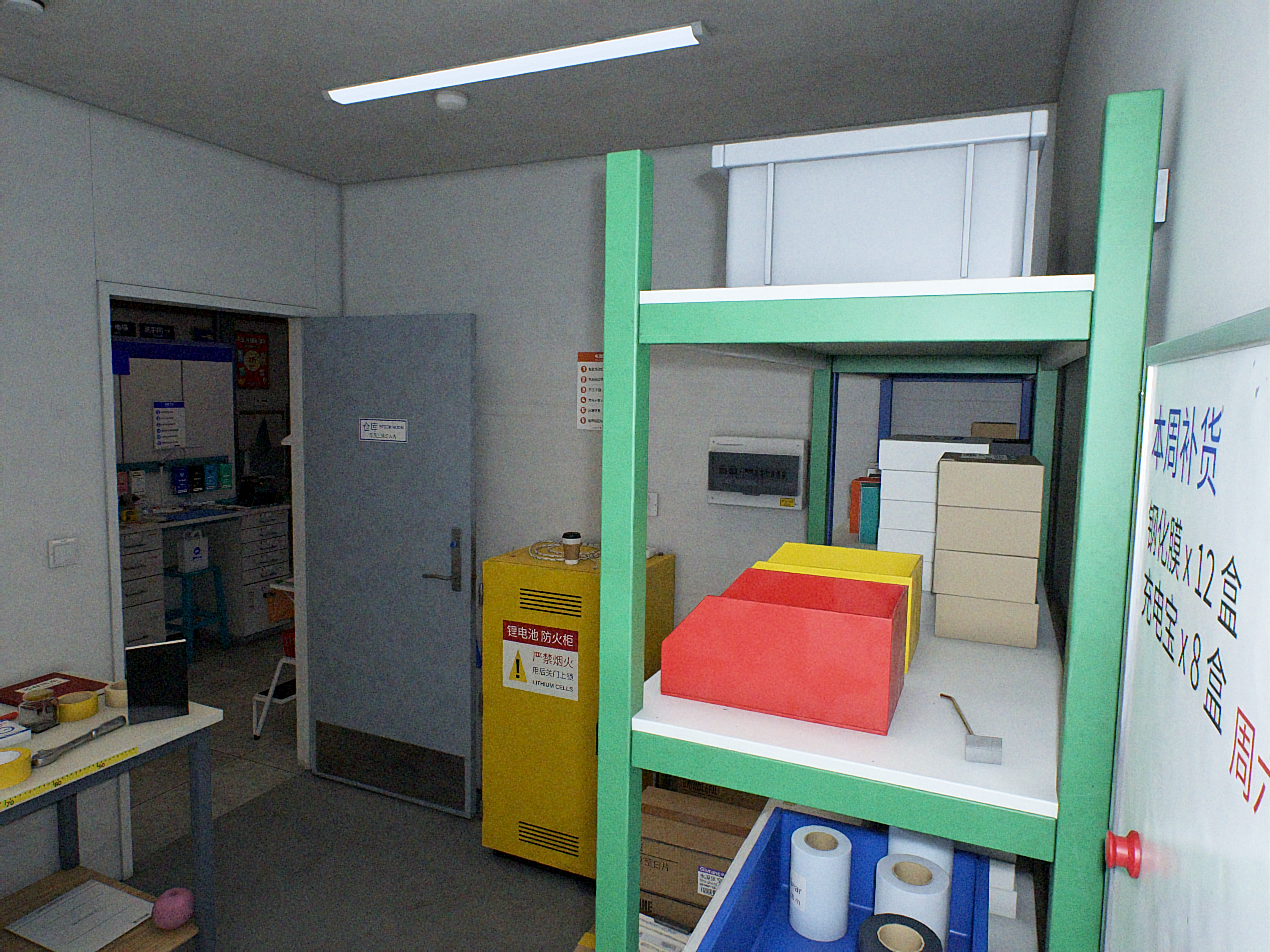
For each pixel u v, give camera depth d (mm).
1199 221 502
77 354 2553
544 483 3201
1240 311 404
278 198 3221
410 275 3397
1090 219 1186
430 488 3152
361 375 3253
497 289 3224
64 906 2361
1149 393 549
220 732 3963
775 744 744
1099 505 611
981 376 2466
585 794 2709
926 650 1026
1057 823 642
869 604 906
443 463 3116
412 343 3135
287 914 2612
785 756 736
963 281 644
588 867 2726
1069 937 643
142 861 2886
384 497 3251
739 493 2796
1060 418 1535
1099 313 602
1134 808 521
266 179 3164
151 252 2756
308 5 1852
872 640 764
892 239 746
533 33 1977
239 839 3036
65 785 1921
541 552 2970
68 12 1910
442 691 3203
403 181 3375
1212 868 344
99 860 2705
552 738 2747
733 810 2301
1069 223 1599
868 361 1617
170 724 2169
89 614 2631
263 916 2600
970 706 843
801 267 781
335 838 3055
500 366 3245
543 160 3075
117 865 2763
